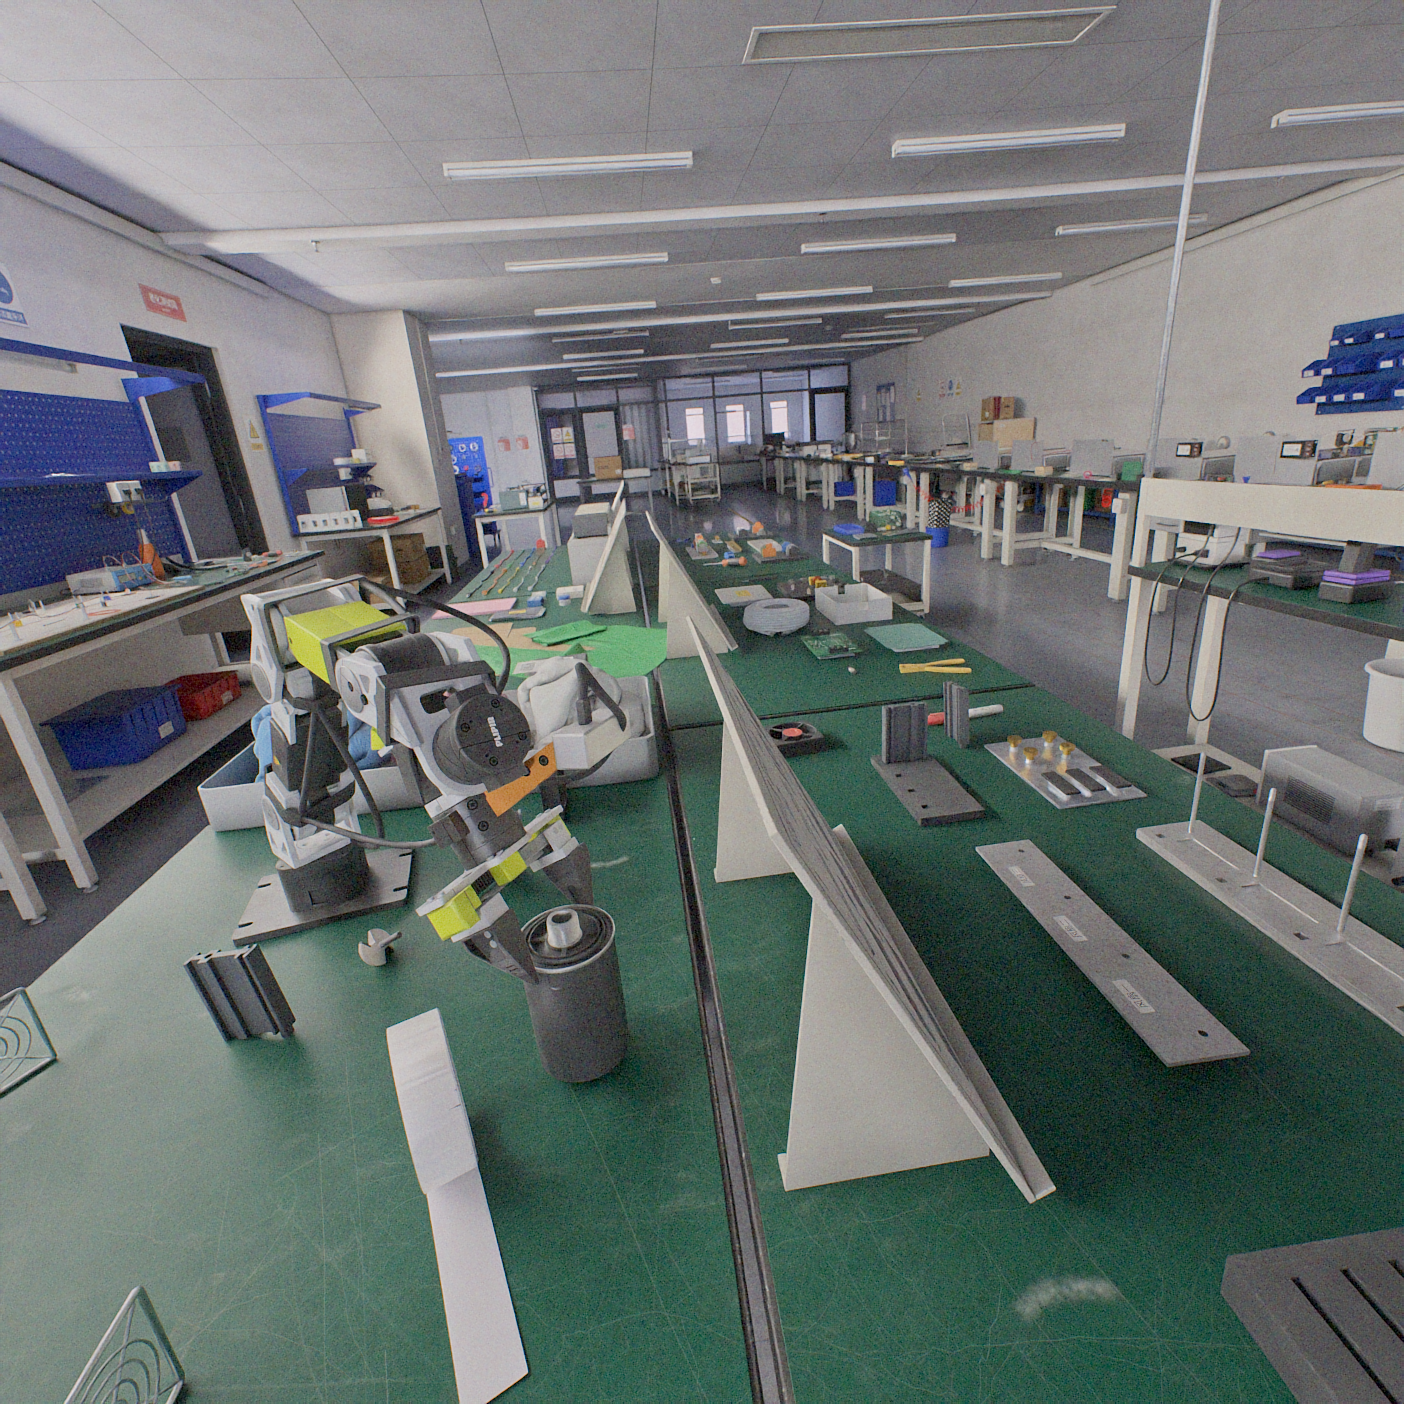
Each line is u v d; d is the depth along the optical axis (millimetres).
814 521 10121
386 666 524
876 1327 403
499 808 540
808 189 4522
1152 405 7755
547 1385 391
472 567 8608
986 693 1298
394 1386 397
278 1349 418
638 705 1177
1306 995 599
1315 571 1700
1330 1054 546
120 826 2802
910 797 939
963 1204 460
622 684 1333
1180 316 7267
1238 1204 451
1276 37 3215
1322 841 1759
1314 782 1746
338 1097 577
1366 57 3513
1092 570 5731
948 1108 470
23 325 3348
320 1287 446
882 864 823
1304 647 3643
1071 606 4755
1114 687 3343
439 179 3865
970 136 3902
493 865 526
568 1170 502
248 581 3449
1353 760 2522
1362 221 5526
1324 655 3514
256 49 2604
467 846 535
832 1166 474
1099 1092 528
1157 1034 550
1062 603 4846
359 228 4505
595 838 929
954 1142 481
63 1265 475
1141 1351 386
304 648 584
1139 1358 383
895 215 5031
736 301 8106
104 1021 683
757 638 1766
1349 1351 357
